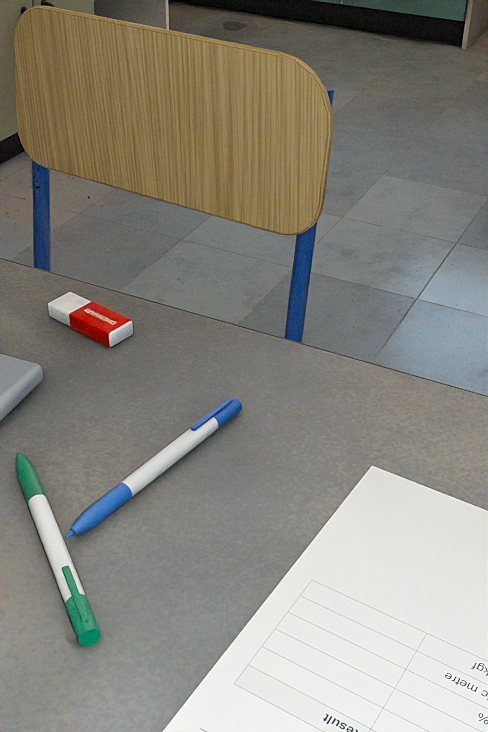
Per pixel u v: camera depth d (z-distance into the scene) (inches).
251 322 81.05
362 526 20.14
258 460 21.84
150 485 21.11
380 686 16.92
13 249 90.91
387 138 114.73
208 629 17.91
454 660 17.40
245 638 17.73
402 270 88.68
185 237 93.42
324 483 21.24
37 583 18.77
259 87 35.67
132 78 38.35
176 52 36.90
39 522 19.62
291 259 90.11
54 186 102.46
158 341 25.76
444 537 19.91
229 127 36.94
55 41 39.58
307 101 34.90
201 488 21.05
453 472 21.60
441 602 18.49
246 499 20.78
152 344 25.64
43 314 26.79
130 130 39.33
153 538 19.80
